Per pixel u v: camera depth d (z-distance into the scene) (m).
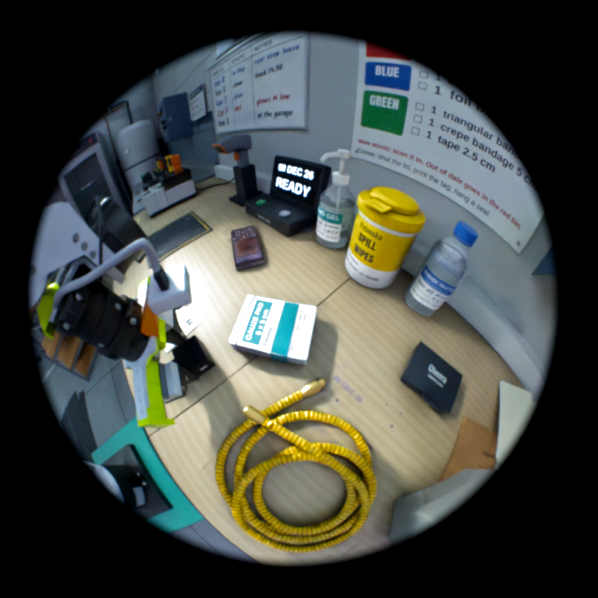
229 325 0.283
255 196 0.537
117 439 0.175
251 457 0.170
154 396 0.125
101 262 0.082
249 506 0.120
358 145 0.285
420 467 0.141
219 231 0.442
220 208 0.526
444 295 0.232
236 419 0.200
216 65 0.272
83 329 0.079
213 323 0.284
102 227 0.074
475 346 0.242
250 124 0.430
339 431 0.191
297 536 0.091
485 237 0.197
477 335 0.255
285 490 0.144
